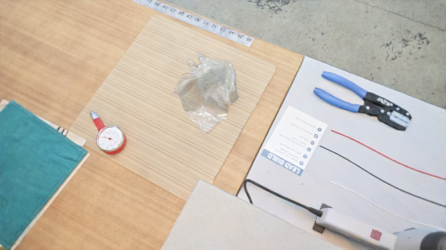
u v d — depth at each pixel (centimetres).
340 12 203.9
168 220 76.6
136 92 88.2
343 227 68.5
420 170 78.0
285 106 85.3
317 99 85.6
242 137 82.9
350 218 68.9
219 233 36.6
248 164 80.4
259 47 91.8
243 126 83.5
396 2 204.6
